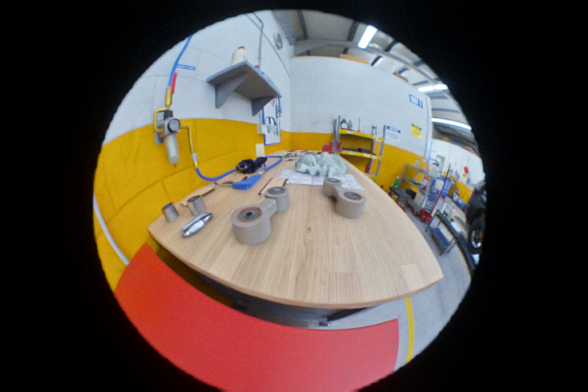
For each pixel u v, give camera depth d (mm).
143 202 178
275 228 212
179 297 87
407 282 93
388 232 185
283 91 1289
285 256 161
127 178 108
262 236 180
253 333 75
